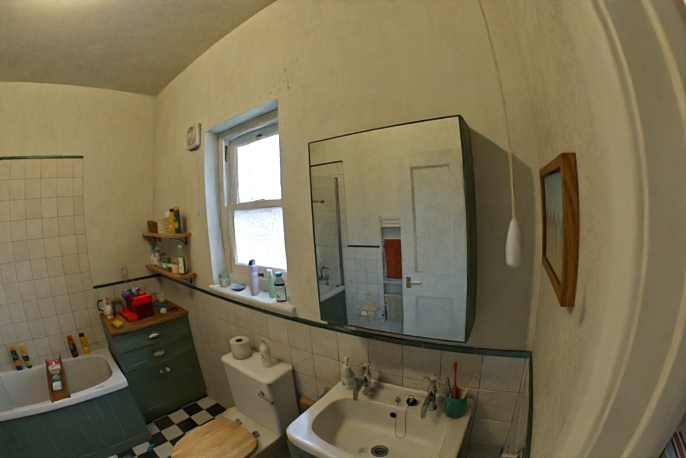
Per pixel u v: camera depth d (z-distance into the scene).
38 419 0.578
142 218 2.071
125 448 1.059
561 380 0.308
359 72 1.023
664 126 0.106
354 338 1.106
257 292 1.455
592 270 0.246
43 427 0.584
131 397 1.254
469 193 0.724
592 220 0.251
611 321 0.150
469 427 0.857
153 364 1.588
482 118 0.810
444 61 0.852
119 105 1.817
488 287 0.834
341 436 0.892
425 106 0.904
